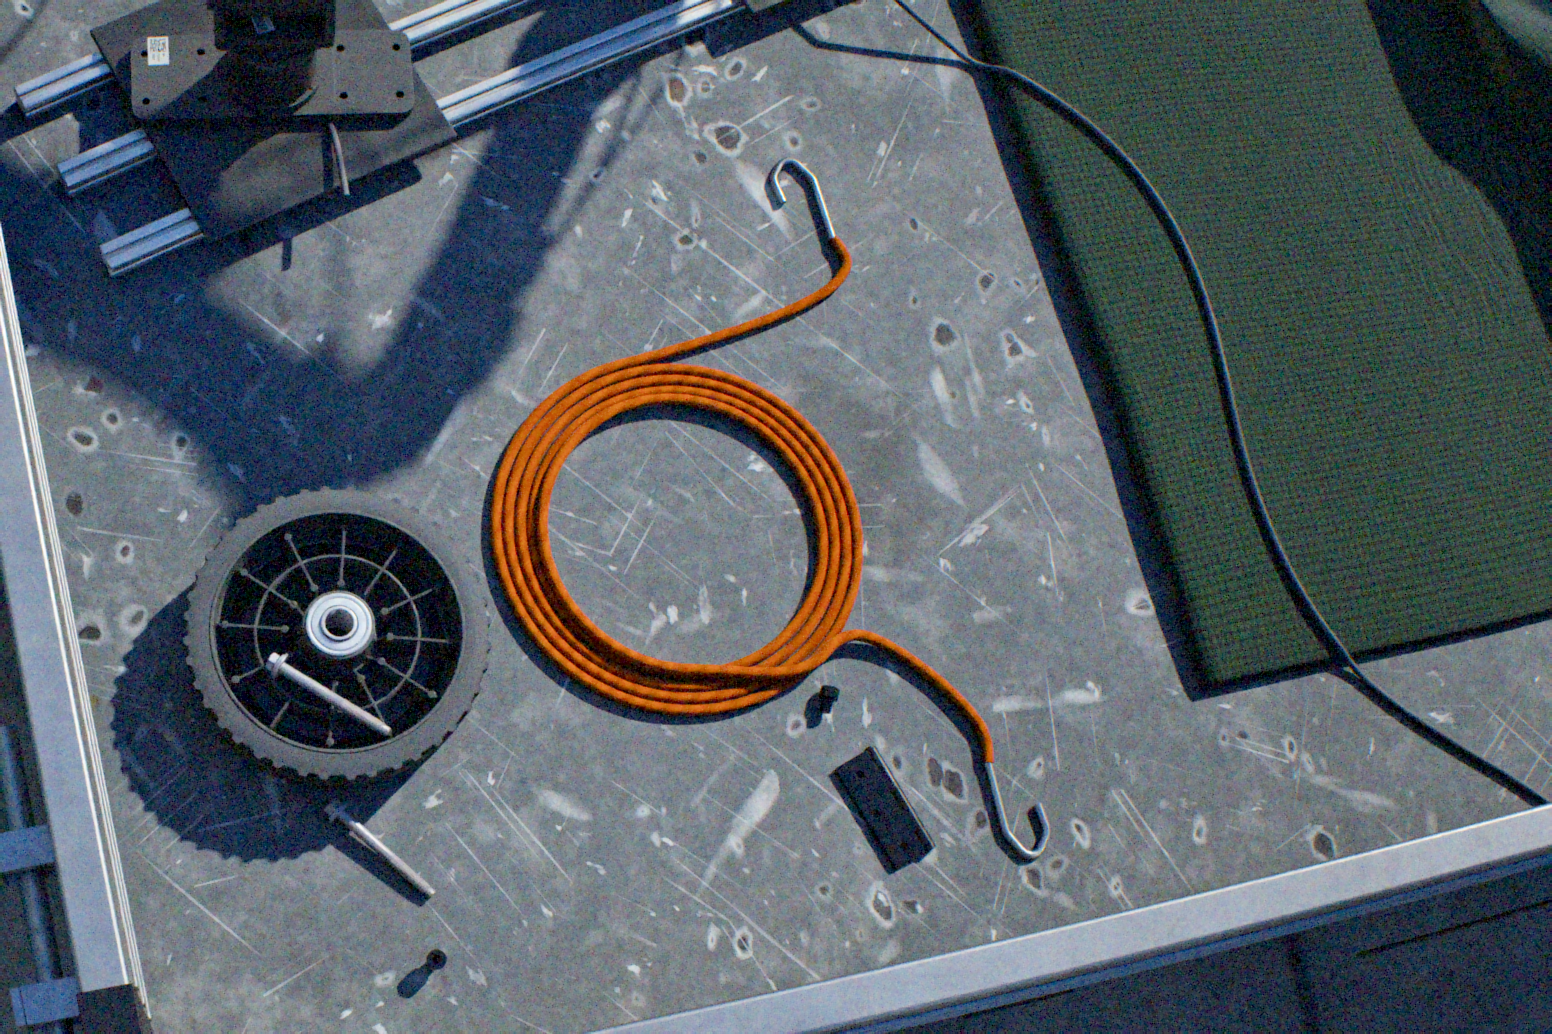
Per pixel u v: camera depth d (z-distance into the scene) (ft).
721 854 4.570
